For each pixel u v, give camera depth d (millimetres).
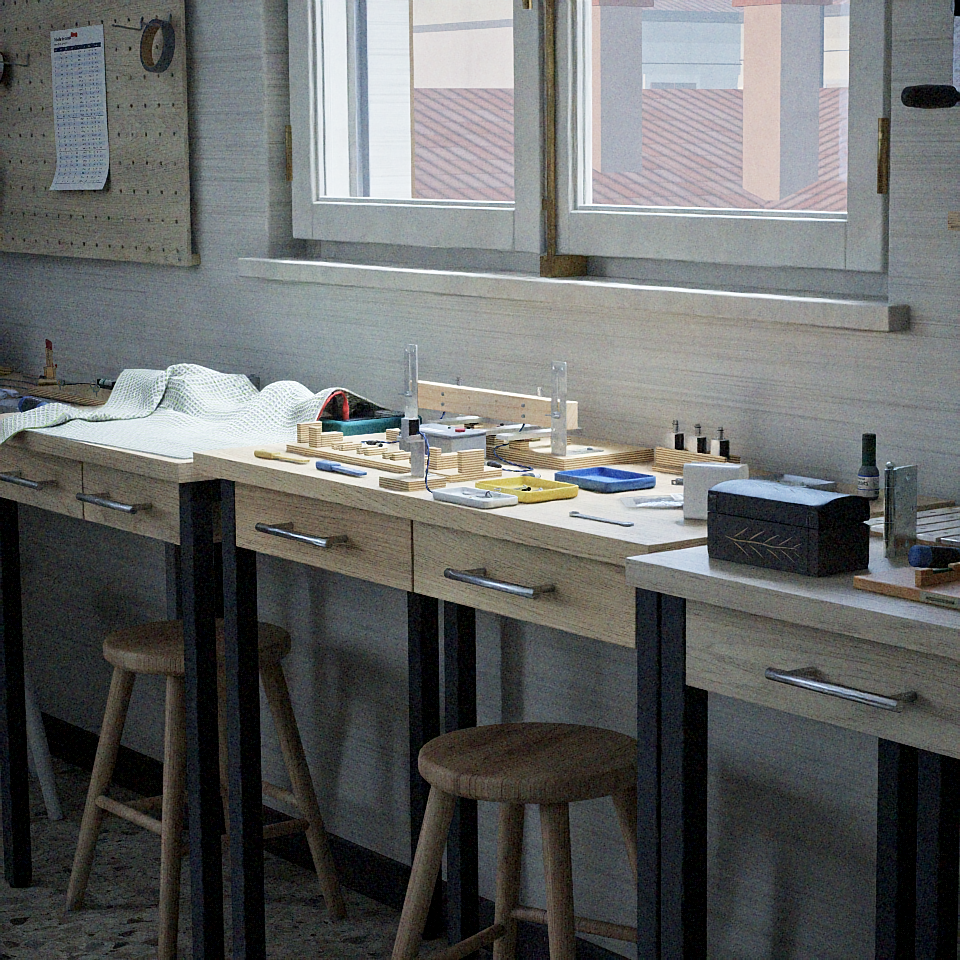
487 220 3490
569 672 3389
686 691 2400
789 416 2977
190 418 3642
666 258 3179
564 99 3319
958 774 2662
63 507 3629
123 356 4377
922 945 2691
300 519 3080
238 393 3792
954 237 2730
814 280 3025
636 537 2520
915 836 2802
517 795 2883
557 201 3353
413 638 3584
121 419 3725
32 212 4562
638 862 2585
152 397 3775
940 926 2672
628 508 2712
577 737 3087
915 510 2414
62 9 4383
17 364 4739
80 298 4493
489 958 3565
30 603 4797
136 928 3715
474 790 2901
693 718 2410
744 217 3051
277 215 3942
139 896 3870
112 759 3761
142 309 4301
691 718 2408
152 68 4050
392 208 3683
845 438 2902
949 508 2615
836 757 2968
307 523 3067
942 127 2728
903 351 2811
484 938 3180
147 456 3334
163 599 4343
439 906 3648
